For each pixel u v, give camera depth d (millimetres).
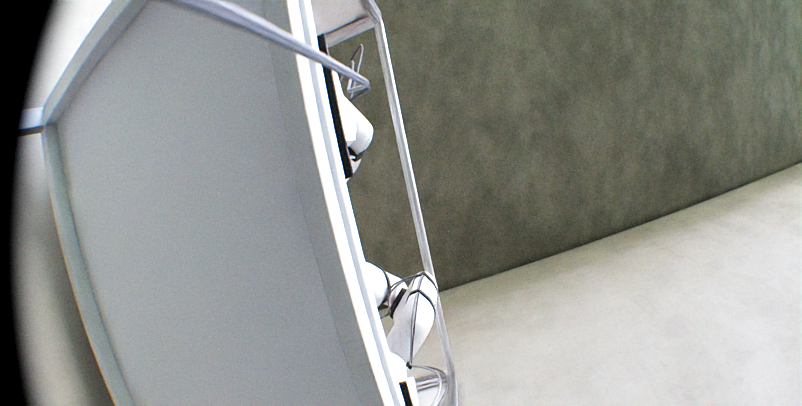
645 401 926
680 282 1382
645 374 1022
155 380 491
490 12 1817
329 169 401
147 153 388
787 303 903
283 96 348
